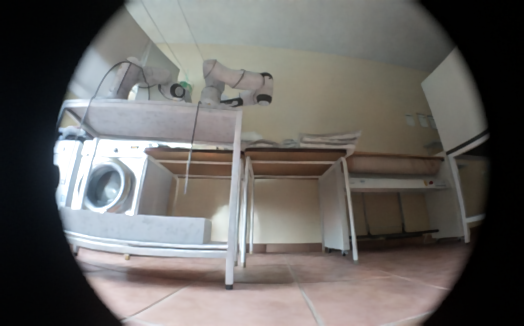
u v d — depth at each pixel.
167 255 0.628
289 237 1.871
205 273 0.878
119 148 1.390
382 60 2.872
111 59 1.127
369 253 1.550
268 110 2.343
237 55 2.603
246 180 1.219
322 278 0.794
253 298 0.554
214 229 1.822
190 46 2.586
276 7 2.164
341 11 2.179
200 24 2.343
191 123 0.971
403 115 2.570
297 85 2.525
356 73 2.736
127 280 0.625
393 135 2.427
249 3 2.111
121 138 1.069
